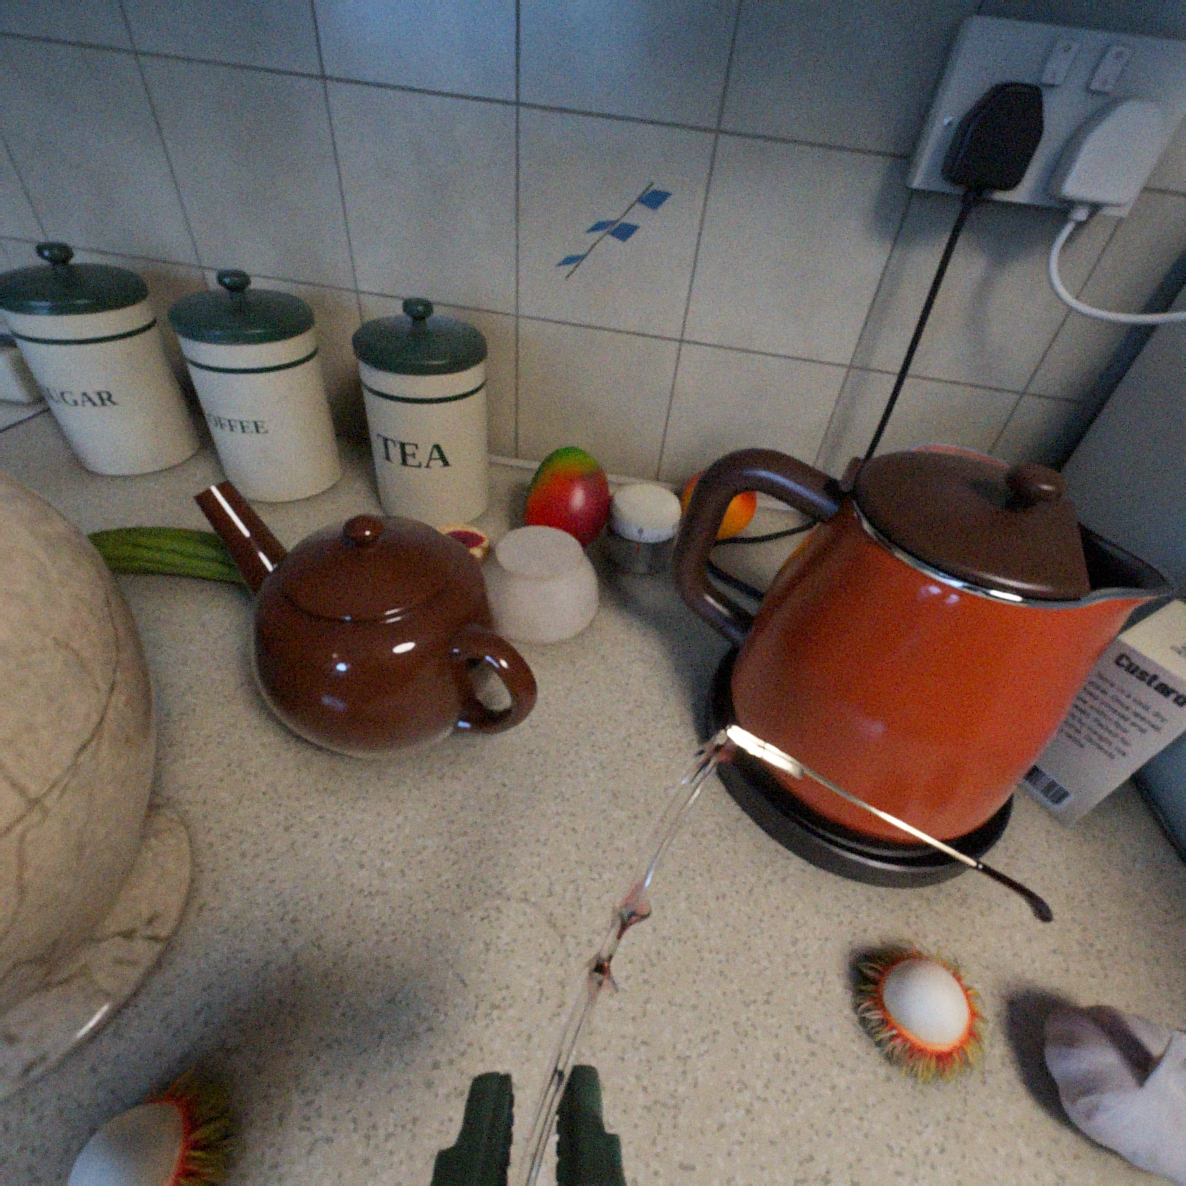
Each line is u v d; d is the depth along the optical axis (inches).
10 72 18.97
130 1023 9.91
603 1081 9.96
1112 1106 9.30
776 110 16.83
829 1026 10.89
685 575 14.85
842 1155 9.56
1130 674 12.53
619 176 18.34
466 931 11.47
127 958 10.21
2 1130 8.82
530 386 22.98
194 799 12.90
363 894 11.79
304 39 17.37
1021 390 20.50
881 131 16.78
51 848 7.08
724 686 15.99
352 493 22.36
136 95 18.86
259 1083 9.51
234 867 11.93
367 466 23.91
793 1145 9.59
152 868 11.07
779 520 23.96
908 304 19.37
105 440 20.75
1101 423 19.85
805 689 11.89
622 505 19.32
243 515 14.29
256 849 12.23
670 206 18.63
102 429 20.50
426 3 16.49
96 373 19.46
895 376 20.81
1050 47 14.31
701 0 15.67
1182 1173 9.05
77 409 19.97
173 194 20.53
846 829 12.62
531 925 11.67
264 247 21.19
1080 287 18.40
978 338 19.69
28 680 6.52
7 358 24.17
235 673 15.54
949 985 10.17
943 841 12.58
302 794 13.23
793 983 11.36
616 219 19.07
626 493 19.70
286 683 11.60
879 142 16.94
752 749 7.21
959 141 15.00
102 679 7.55
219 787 13.16
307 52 17.55
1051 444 21.48
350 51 17.39
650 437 23.57
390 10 16.69
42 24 18.06
